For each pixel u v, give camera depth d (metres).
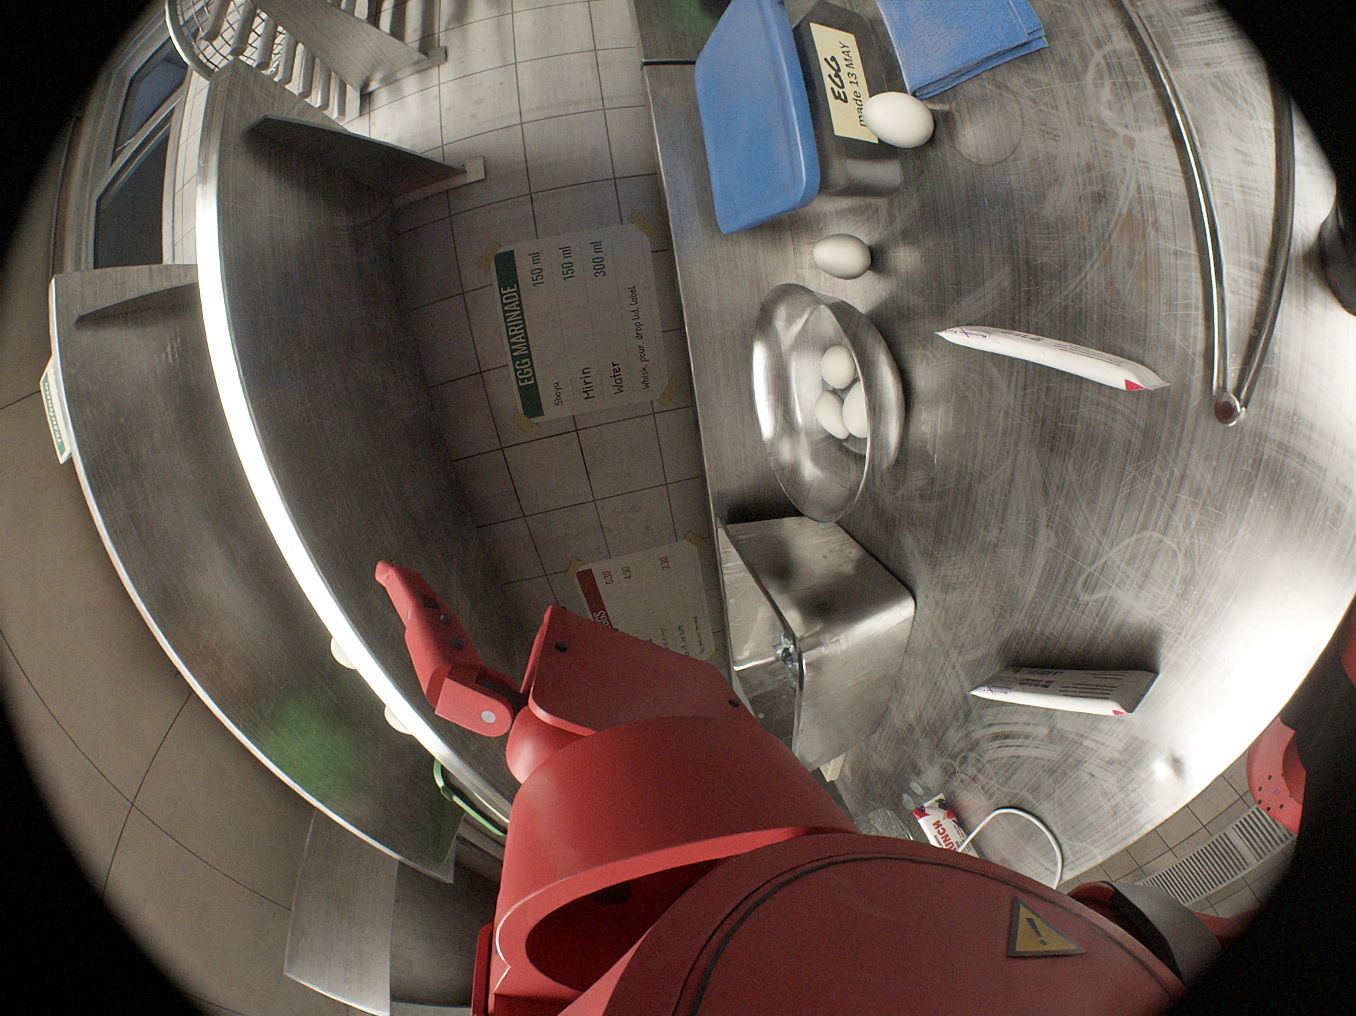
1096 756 0.138
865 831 0.520
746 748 0.064
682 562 0.609
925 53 0.136
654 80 0.319
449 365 0.429
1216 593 0.074
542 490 0.518
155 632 0.152
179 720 0.347
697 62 0.275
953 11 0.095
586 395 0.484
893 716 0.426
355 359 0.271
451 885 0.861
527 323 0.434
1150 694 0.108
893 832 0.423
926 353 0.285
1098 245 0.113
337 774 0.356
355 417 0.267
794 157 0.211
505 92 0.307
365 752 0.443
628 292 0.447
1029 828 0.182
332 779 0.341
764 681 0.609
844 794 0.607
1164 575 0.110
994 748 0.247
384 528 0.287
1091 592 0.164
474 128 0.319
